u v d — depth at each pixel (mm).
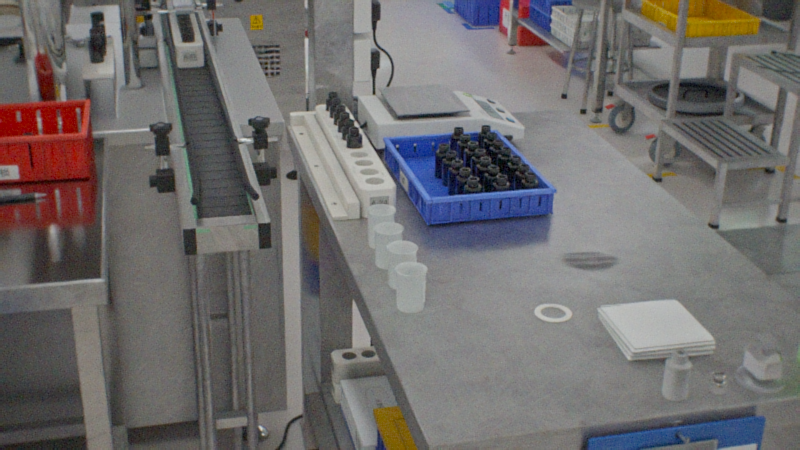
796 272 3324
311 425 2420
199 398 2298
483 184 1847
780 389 1319
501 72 5408
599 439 1245
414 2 6800
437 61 5572
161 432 2581
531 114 2274
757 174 4190
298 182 2202
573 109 4887
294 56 3868
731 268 1624
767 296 1544
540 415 1263
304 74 3903
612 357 1384
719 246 1694
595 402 1290
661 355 1387
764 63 3860
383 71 5390
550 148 2087
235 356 2277
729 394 1310
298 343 2970
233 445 2539
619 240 1708
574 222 1769
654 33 4179
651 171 4200
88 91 2283
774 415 1309
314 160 1985
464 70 5430
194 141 1944
